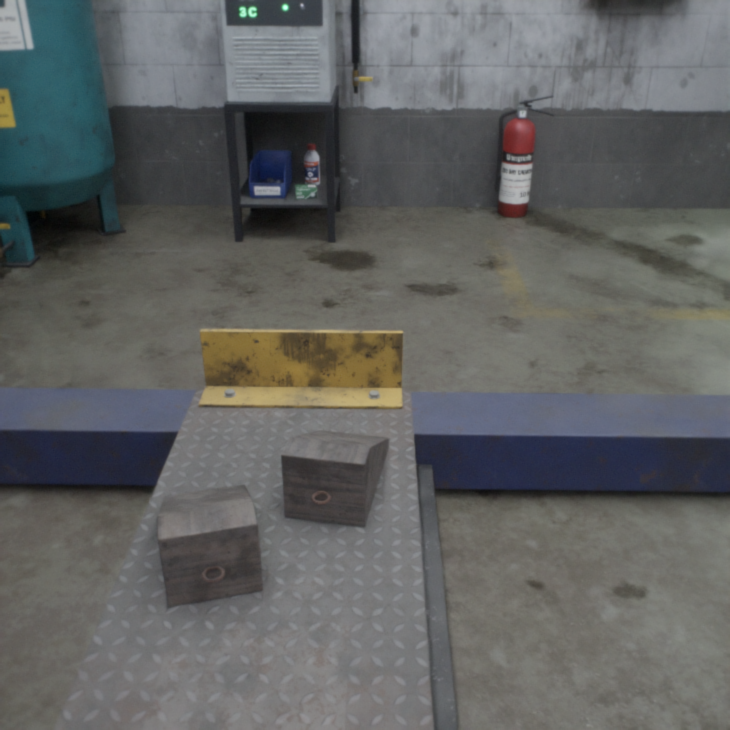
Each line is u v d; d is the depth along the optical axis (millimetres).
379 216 3387
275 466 1447
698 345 2286
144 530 1287
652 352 2246
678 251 3002
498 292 2637
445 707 1081
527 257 2939
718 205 3493
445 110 3317
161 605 1140
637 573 1448
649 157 3397
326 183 3280
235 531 1100
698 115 3311
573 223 3307
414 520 1311
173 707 986
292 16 2703
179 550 1092
